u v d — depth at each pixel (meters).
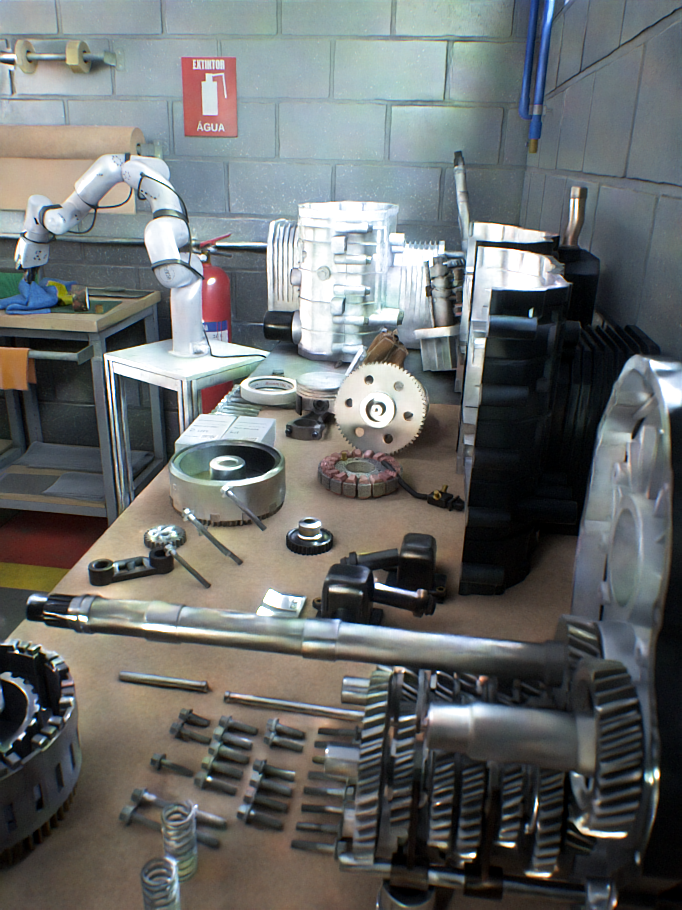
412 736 0.381
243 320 2.931
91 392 3.144
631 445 0.411
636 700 0.312
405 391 1.032
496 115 2.524
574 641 0.392
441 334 1.395
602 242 1.229
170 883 0.384
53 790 0.449
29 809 0.434
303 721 0.561
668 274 0.857
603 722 0.311
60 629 0.659
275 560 0.781
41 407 3.205
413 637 0.416
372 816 0.357
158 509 0.884
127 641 0.646
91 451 3.113
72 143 2.578
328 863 0.448
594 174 1.357
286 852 0.455
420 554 0.707
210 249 2.706
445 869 0.398
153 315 2.903
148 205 2.810
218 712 0.567
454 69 2.490
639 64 1.063
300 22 2.502
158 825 0.465
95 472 2.955
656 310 0.894
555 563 0.790
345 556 0.735
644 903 0.326
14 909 0.415
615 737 0.307
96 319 2.404
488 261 0.898
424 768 0.380
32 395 3.121
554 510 0.703
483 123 2.539
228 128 2.661
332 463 0.964
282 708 0.568
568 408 0.777
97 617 0.436
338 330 1.514
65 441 3.252
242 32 2.539
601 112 1.314
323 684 0.601
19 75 2.697
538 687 0.440
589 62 1.474
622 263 1.081
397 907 0.394
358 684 0.461
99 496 2.731
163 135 2.706
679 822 0.288
